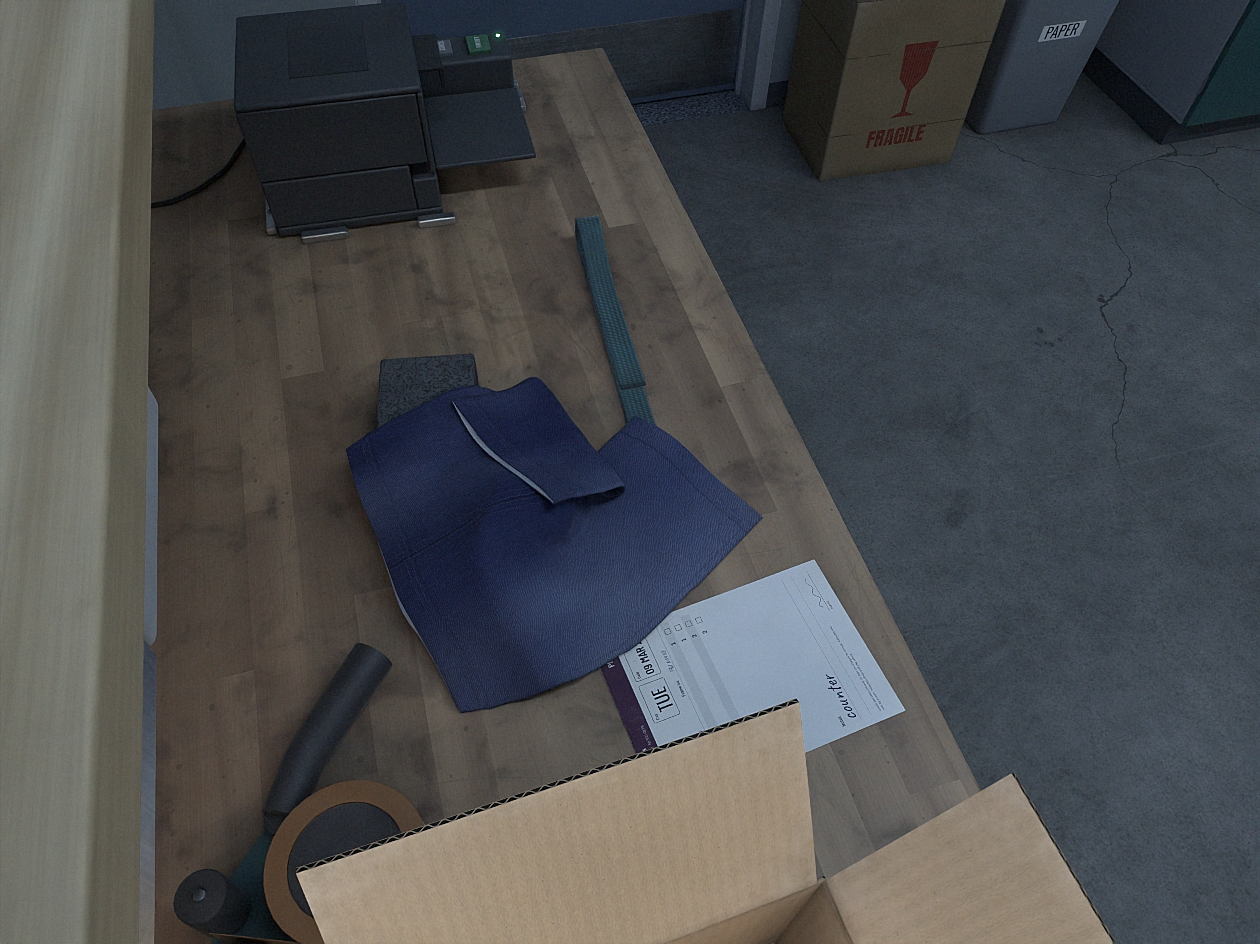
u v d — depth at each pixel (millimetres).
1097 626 1785
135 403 196
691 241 1063
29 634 152
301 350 951
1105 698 1698
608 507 834
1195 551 1890
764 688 742
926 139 2565
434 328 973
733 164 2629
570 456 839
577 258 1042
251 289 1002
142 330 212
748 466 873
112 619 159
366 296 999
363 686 699
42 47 255
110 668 153
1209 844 1548
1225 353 2224
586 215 1087
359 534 821
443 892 421
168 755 701
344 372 934
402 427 837
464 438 830
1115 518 1934
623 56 2650
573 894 444
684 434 895
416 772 697
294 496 843
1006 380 2159
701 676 747
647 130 2718
